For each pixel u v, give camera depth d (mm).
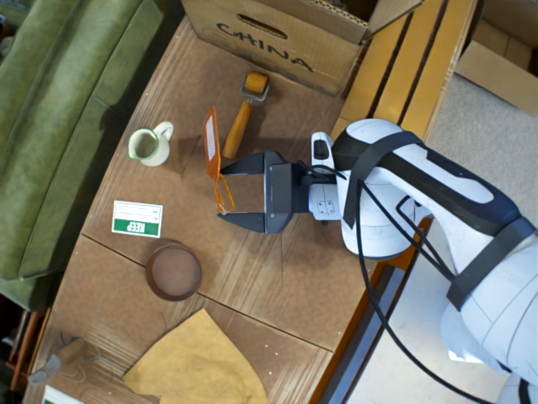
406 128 788
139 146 773
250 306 789
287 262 792
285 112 805
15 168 740
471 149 1549
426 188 386
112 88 837
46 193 763
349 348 1267
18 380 1121
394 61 810
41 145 740
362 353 1198
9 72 697
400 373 883
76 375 780
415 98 791
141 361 772
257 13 575
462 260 351
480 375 882
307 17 494
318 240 794
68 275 790
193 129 803
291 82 808
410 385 881
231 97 806
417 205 518
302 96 806
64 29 747
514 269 313
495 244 324
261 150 801
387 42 796
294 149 802
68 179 820
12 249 739
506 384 572
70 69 749
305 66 697
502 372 667
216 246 793
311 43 597
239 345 785
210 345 775
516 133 1553
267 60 749
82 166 858
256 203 797
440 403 879
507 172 1545
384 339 886
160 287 783
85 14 752
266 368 783
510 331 298
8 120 709
